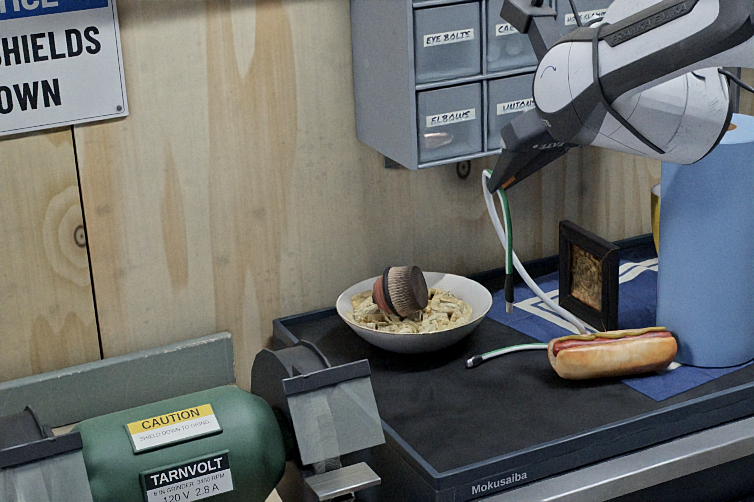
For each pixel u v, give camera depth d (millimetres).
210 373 1737
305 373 1254
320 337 1739
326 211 1773
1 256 1602
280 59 1677
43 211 1607
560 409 1530
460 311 1711
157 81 1617
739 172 1517
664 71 1083
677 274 1586
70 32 1550
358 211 1794
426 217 1843
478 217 1881
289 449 1327
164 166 1655
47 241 1621
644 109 1163
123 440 1240
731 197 1526
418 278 1666
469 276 1882
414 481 1437
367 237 1812
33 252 1617
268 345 1798
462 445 1464
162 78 1619
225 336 1732
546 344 1672
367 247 1817
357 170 1774
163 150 1648
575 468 1467
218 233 1715
